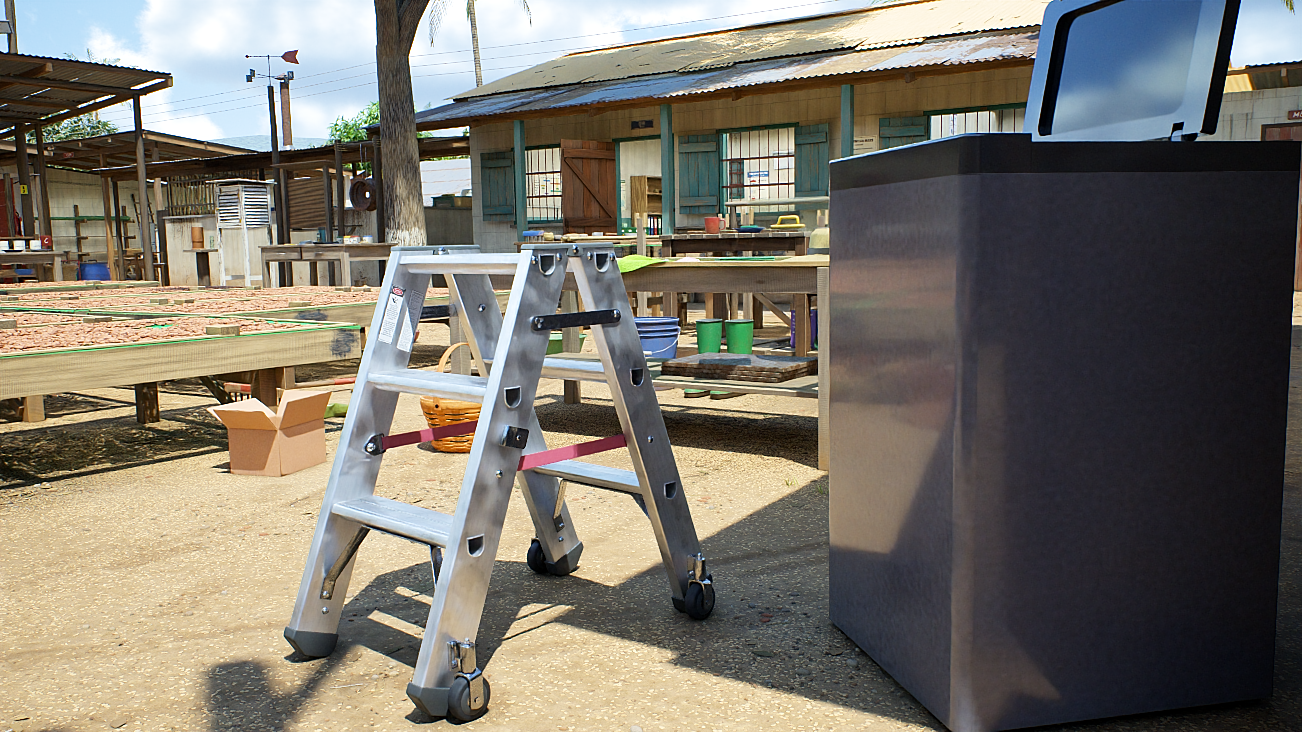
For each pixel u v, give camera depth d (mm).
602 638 2071
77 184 25789
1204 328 1616
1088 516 1611
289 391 3906
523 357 1809
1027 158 1524
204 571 2553
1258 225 1615
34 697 1850
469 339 2237
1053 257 1550
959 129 14219
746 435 4157
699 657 1967
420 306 2116
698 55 13535
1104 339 1583
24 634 2157
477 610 1771
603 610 2227
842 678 1860
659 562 2551
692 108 12669
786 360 4041
